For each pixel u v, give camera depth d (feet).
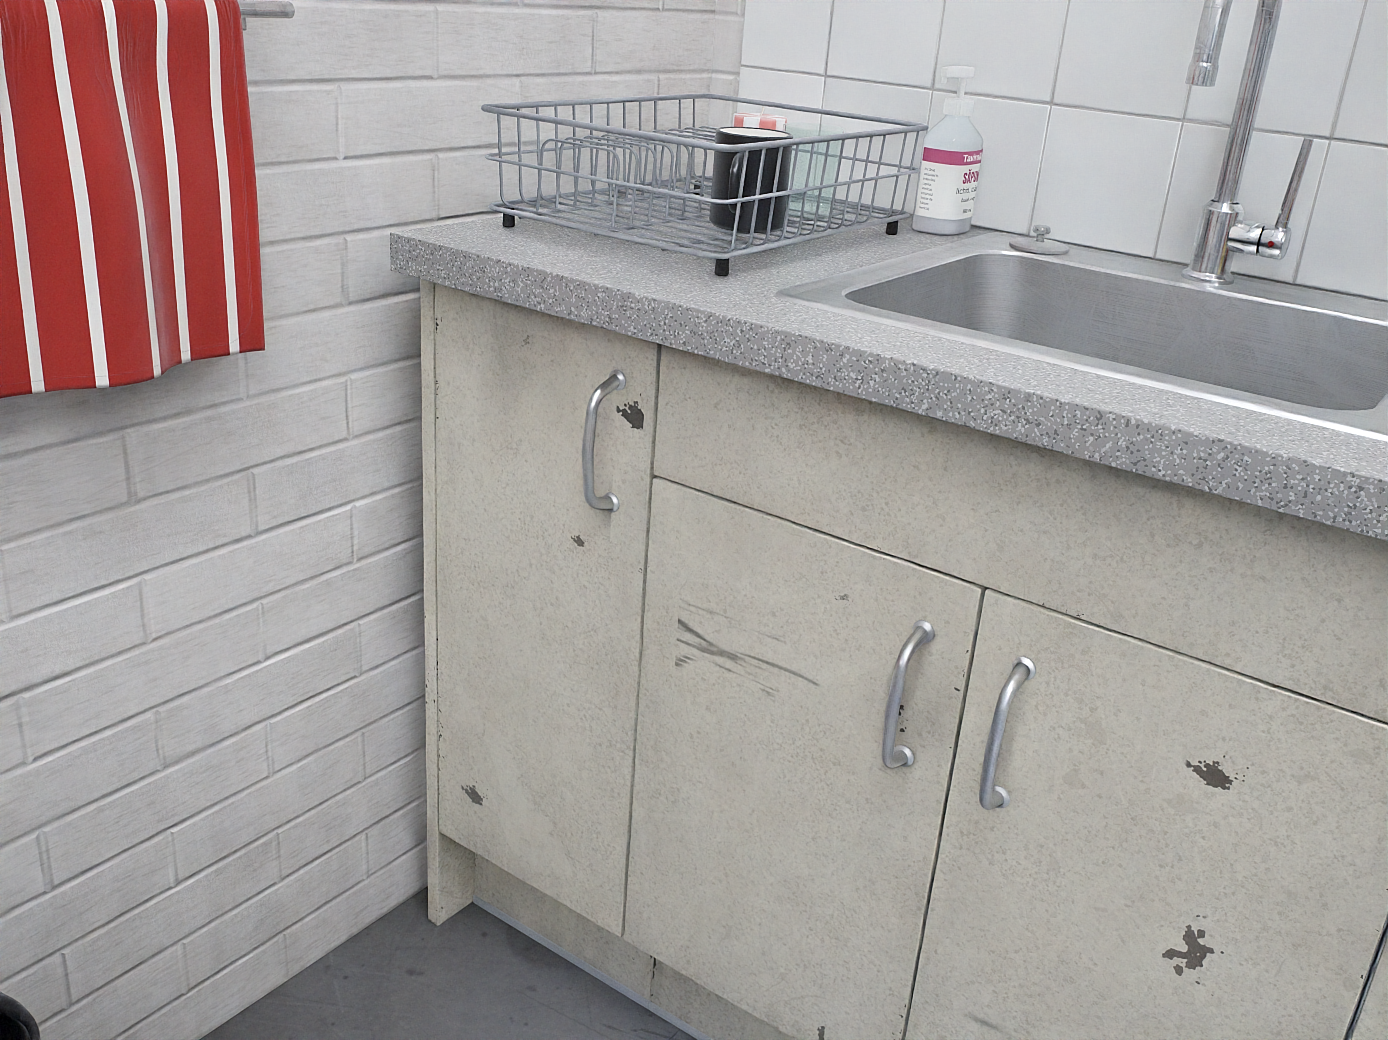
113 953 4.415
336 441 4.575
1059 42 4.812
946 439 3.435
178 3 3.393
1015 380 3.196
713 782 4.307
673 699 4.308
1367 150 4.321
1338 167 4.386
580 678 4.549
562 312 3.936
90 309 3.382
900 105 5.251
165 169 3.502
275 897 4.985
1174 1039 3.542
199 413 4.078
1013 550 3.411
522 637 4.670
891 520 3.607
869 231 4.953
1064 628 3.387
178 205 3.563
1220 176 4.387
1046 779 3.548
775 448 3.772
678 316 3.680
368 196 4.379
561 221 4.262
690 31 5.545
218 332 3.778
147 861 4.422
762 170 3.976
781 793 4.141
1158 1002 3.539
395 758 5.329
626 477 4.150
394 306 4.616
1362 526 2.761
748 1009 4.521
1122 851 3.473
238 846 4.749
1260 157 4.519
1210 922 3.379
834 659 3.863
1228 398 3.147
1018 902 3.719
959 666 3.611
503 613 4.695
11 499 3.650
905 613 3.667
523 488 4.447
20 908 4.061
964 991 3.928
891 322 3.622
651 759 4.453
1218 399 3.154
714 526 3.992
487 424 4.463
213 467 4.180
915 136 5.251
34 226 3.250
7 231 3.206
